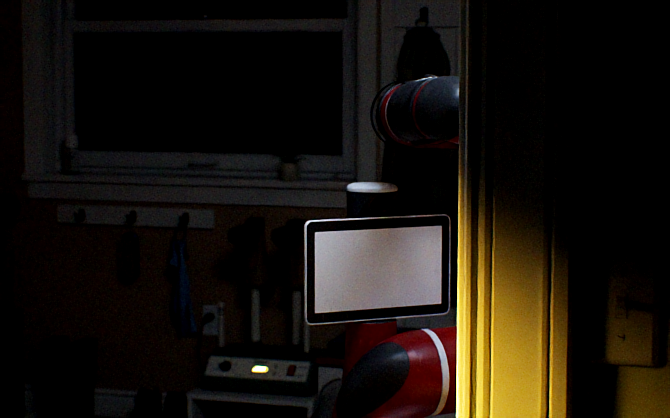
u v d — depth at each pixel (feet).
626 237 4.528
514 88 4.535
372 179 17.050
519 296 4.589
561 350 4.549
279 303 17.595
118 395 18.319
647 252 4.495
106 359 18.340
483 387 4.658
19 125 18.394
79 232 18.287
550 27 4.474
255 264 16.912
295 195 17.361
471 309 4.652
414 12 16.680
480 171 4.602
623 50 4.478
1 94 18.428
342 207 17.204
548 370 4.584
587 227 4.560
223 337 16.764
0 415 17.976
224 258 17.749
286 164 17.265
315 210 17.354
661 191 4.484
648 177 4.491
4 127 18.458
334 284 7.494
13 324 18.245
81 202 18.241
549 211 4.533
